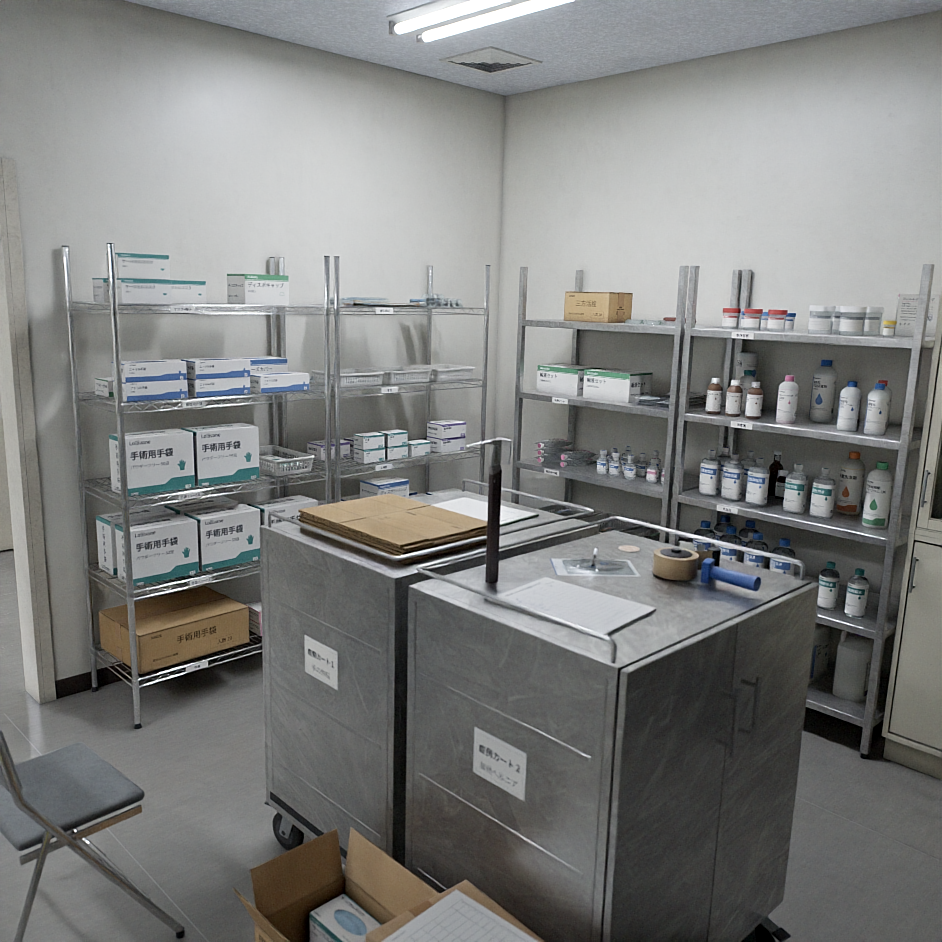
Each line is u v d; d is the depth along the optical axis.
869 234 3.464
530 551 2.333
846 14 3.263
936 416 2.972
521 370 4.291
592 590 1.943
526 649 1.716
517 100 4.679
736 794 1.933
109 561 3.433
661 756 1.675
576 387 4.160
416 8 3.296
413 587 1.952
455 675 1.883
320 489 4.323
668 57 3.904
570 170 4.484
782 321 3.406
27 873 2.518
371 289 4.334
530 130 4.640
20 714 3.444
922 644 3.099
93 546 3.585
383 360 4.460
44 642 3.502
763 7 3.209
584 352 4.565
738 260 3.879
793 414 3.398
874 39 3.362
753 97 3.737
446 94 4.454
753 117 3.748
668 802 1.724
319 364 4.196
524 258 4.782
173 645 3.445
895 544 3.096
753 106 3.742
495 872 1.869
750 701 1.903
